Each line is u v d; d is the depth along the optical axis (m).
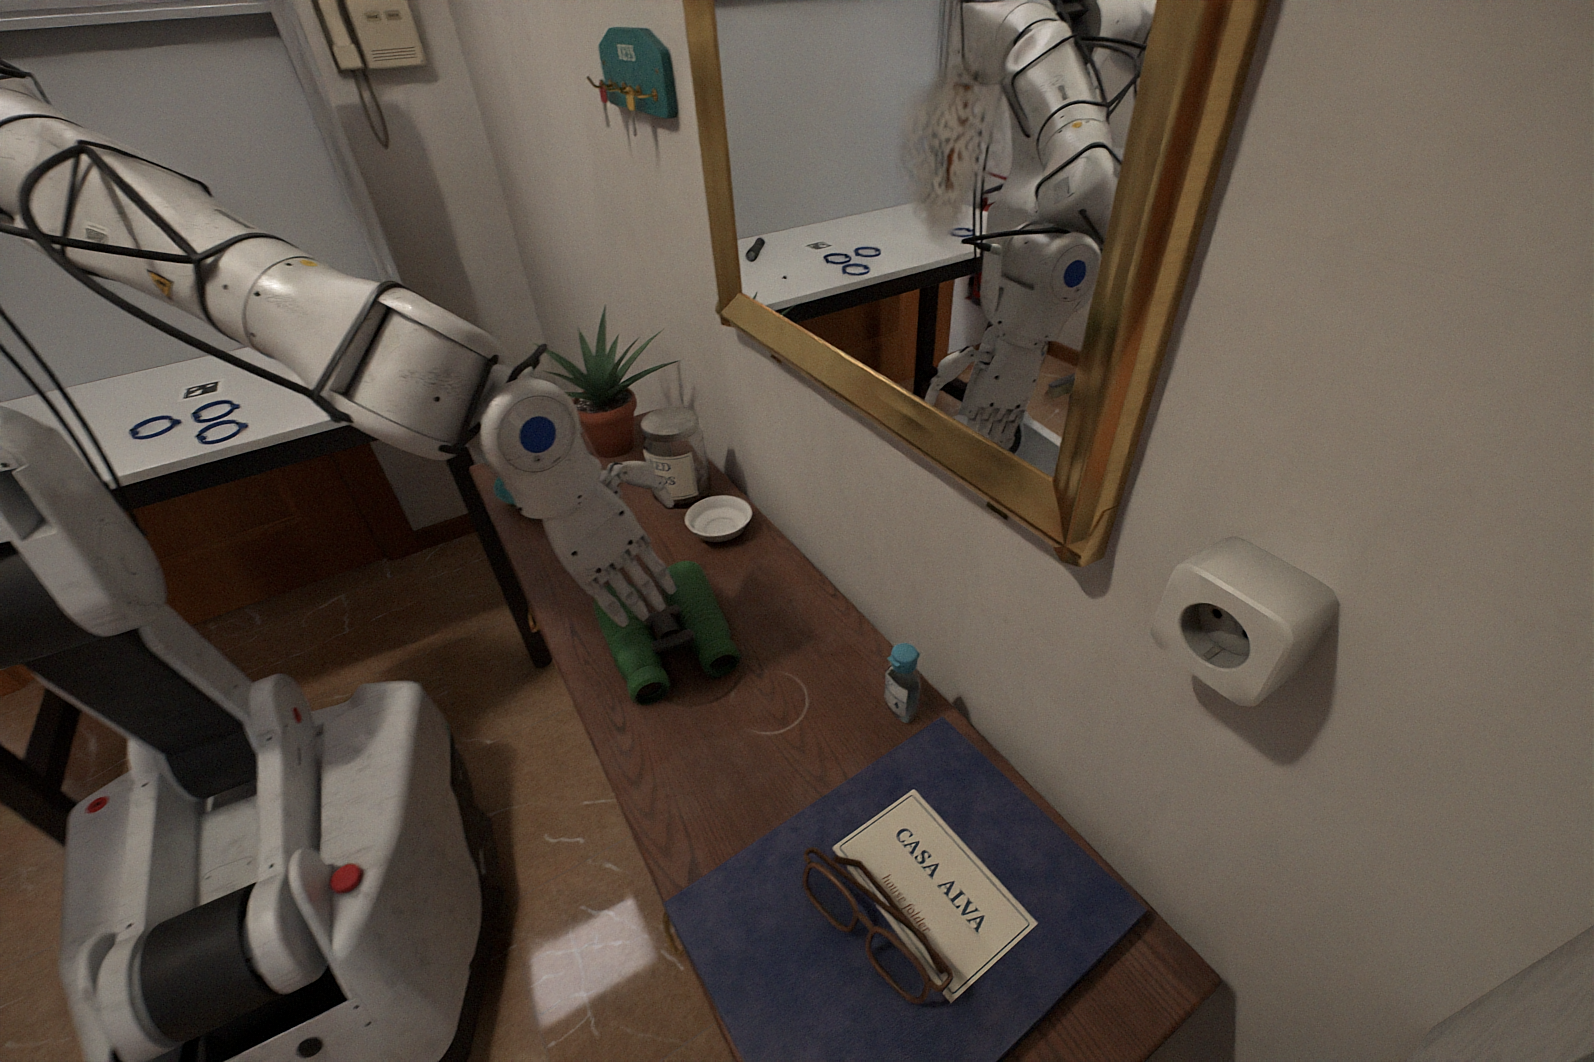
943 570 0.667
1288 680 0.397
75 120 1.228
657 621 0.751
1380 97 0.271
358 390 0.461
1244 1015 0.529
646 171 0.941
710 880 0.557
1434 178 0.266
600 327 1.055
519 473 0.522
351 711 1.258
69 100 1.212
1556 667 0.288
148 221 0.472
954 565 0.648
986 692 0.680
